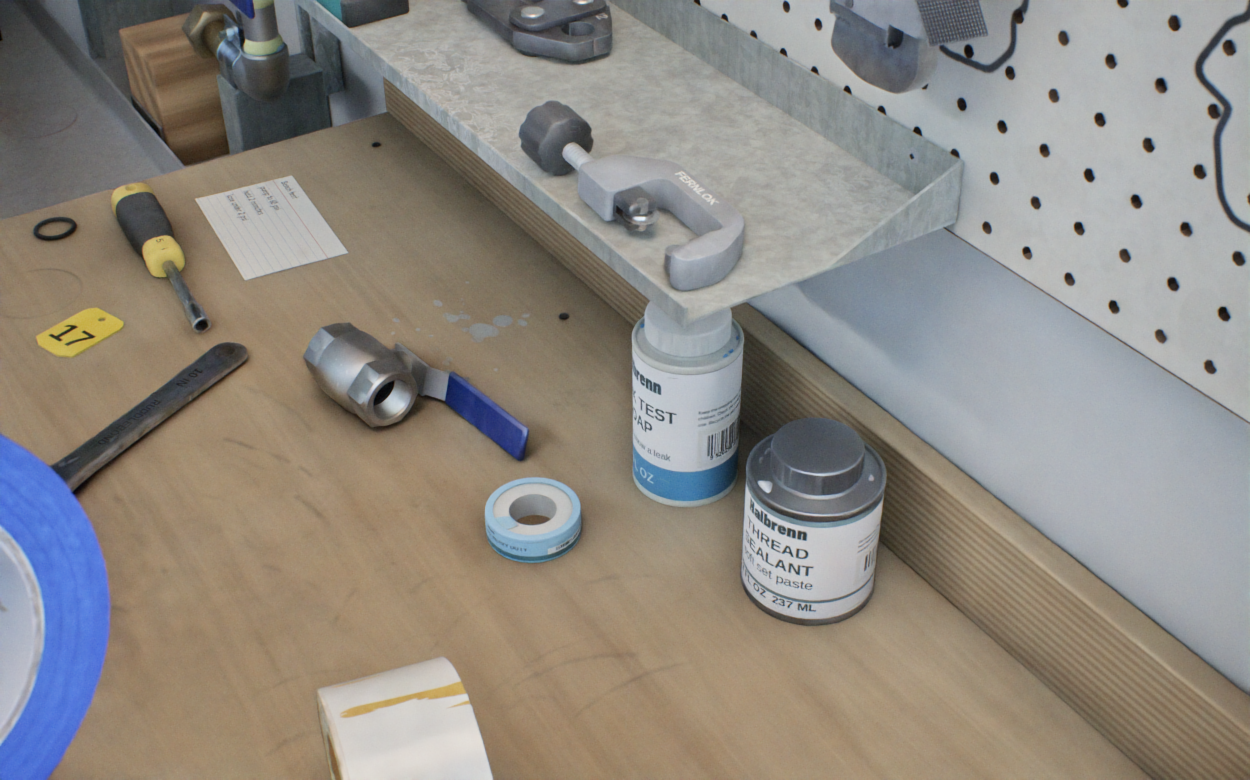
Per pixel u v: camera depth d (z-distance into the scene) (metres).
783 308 0.935
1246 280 0.602
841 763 0.768
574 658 0.824
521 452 0.947
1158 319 0.647
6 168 1.485
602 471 0.945
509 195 1.165
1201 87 0.590
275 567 0.881
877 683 0.809
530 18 0.869
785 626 0.841
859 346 0.882
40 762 0.398
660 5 0.887
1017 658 0.818
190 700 0.803
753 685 0.808
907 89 0.655
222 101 1.352
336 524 0.909
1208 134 0.594
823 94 0.786
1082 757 0.769
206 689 0.809
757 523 0.822
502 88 0.845
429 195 1.208
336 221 1.178
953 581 0.844
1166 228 0.627
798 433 0.822
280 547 0.894
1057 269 0.688
